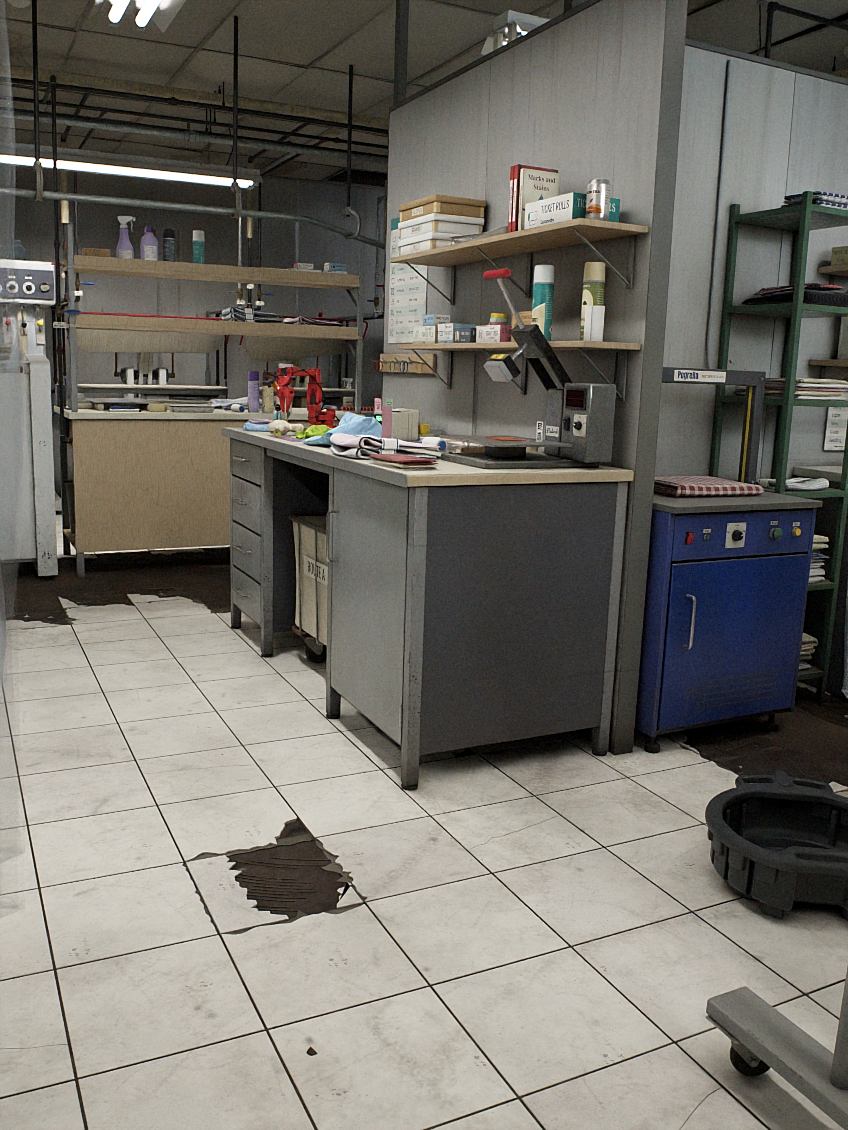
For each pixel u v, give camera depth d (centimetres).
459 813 260.5
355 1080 160.1
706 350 350.9
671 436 351.2
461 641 272.4
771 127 345.2
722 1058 167.6
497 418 356.6
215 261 824.9
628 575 292.5
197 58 511.7
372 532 284.7
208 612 462.6
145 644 406.6
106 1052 164.1
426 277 400.7
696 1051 169.3
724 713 312.4
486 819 257.5
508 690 282.8
